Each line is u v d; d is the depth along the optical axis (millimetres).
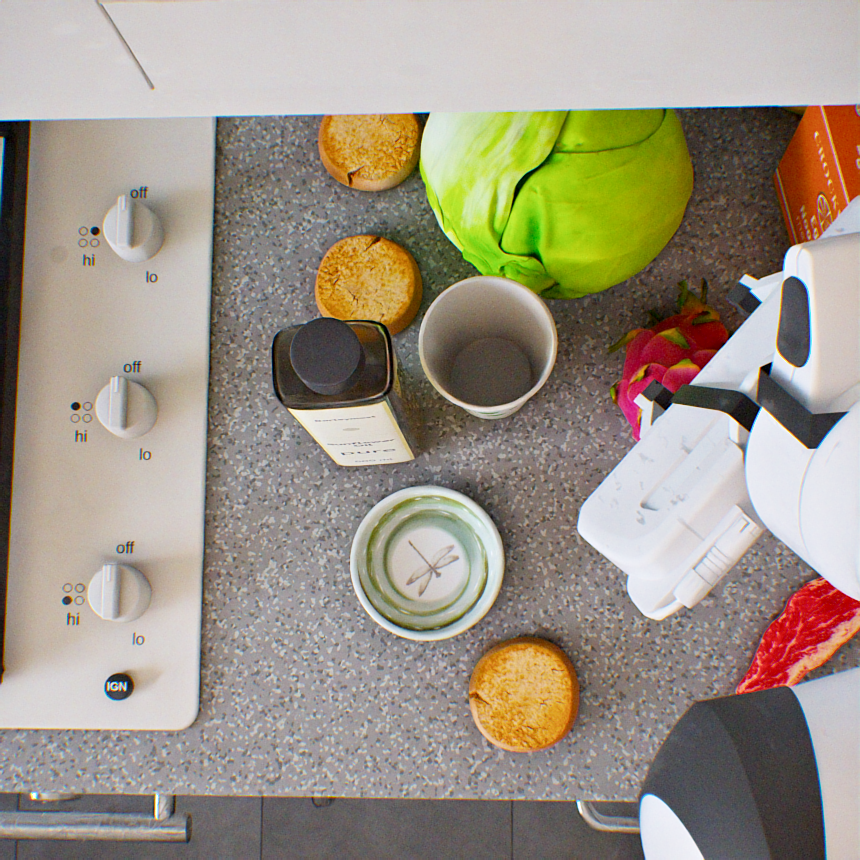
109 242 971
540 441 961
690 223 976
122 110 555
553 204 852
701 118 987
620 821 1027
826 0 451
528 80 514
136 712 947
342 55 494
